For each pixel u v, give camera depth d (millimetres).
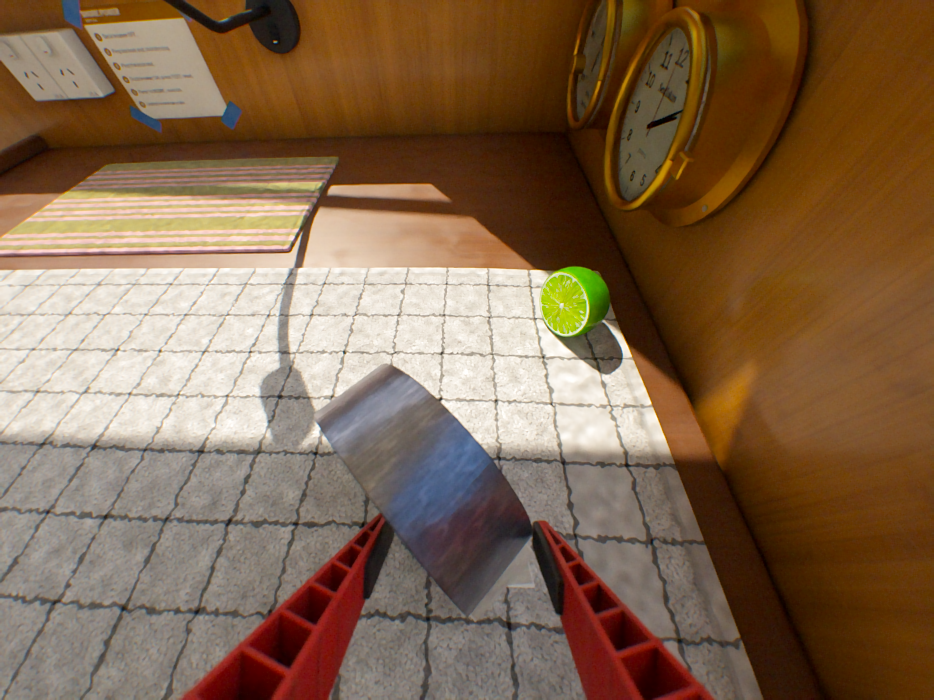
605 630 69
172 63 449
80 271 320
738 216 186
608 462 191
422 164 448
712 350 205
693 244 223
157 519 179
